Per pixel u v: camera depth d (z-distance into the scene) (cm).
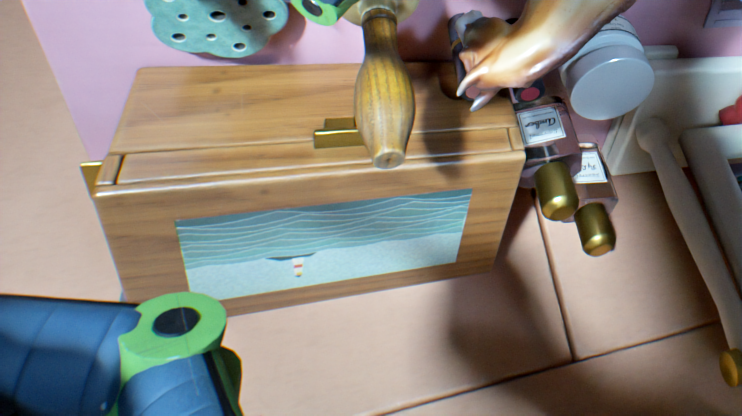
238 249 35.2
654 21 48.6
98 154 39.2
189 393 8.8
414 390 42.6
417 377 43.3
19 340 8.8
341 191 35.0
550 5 26.6
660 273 54.3
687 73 49.7
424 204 38.3
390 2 31.6
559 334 48.0
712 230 59.2
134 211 30.8
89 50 34.5
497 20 26.8
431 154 36.8
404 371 43.4
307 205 34.8
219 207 32.6
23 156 48.6
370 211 36.9
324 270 39.2
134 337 9.3
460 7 41.3
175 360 9.2
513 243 53.0
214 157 32.6
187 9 33.2
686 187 47.2
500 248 52.4
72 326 9.1
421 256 41.8
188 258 34.2
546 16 26.3
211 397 8.9
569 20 26.2
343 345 43.7
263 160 33.3
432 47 42.7
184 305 10.1
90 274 43.3
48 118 51.6
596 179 51.2
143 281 34.3
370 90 26.2
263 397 40.2
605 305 50.7
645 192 60.8
